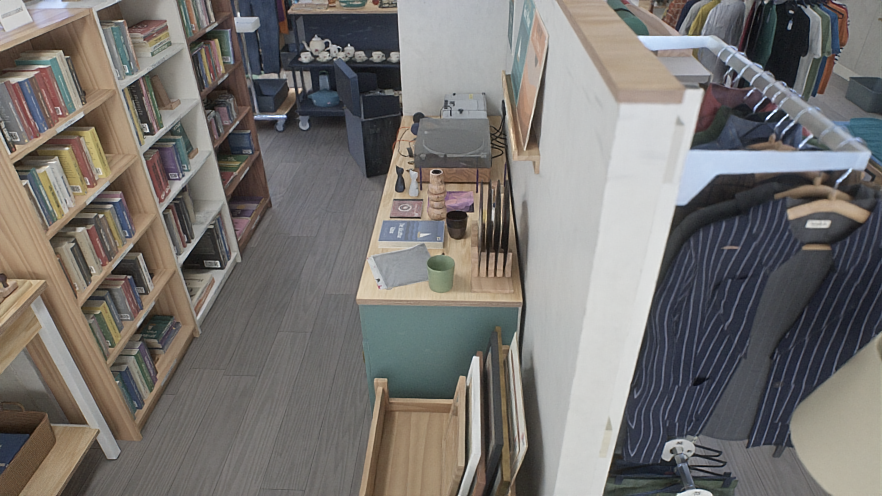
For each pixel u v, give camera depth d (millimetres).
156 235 2638
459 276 1975
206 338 2983
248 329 3036
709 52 4098
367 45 5168
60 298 2017
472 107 2915
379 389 1992
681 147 857
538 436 1544
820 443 864
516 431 1468
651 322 1114
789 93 1077
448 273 1856
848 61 6203
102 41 2161
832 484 842
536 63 1564
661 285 1068
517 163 2288
